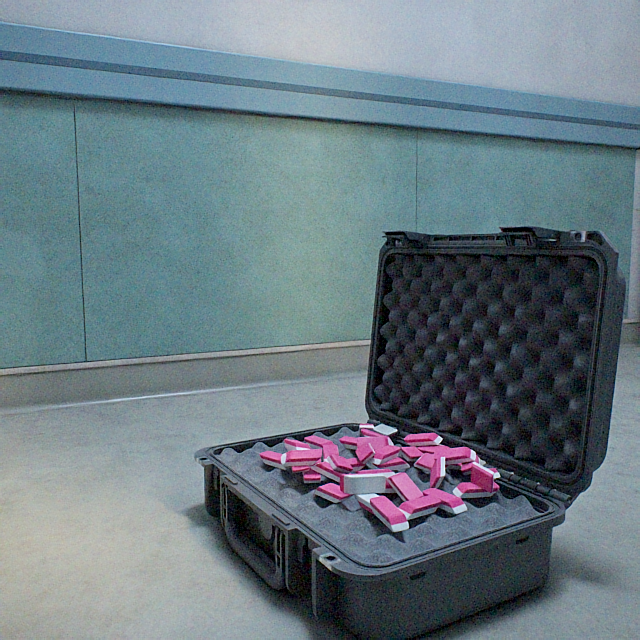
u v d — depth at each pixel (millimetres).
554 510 750
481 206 2126
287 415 1521
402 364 1076
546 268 842
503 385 900
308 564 718
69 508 985
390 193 1966
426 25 1968
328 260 1895
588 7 2252
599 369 747
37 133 1520
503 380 887
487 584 687
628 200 2433
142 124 1624
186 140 1677
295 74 1772
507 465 857
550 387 833
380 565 622
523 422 845
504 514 764
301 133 1817
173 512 968
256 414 1531
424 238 1009
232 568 799
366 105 1879
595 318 755
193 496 1030
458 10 2014
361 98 1869
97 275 1612
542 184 2234
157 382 1708
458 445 935
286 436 1046
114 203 1613
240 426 1430
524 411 849
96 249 1605
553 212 2270
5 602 725
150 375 1698
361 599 634
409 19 1939
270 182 1791
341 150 1878
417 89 1951
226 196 1739
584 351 790
